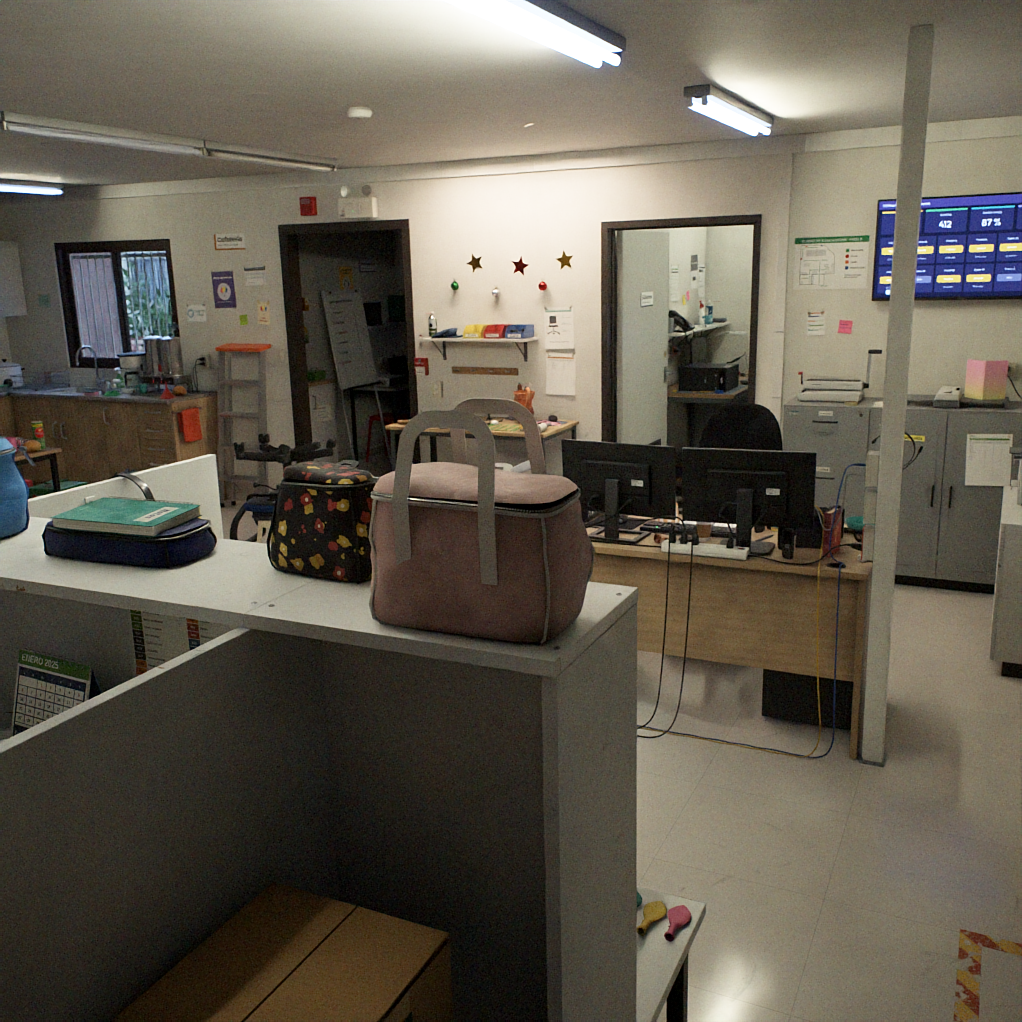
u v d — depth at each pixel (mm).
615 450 4113
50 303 8867
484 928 1312
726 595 3949
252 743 1213
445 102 4441
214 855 1169
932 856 3230
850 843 3308
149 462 8063
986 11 3072
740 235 8856
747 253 8864
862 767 3793
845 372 6150
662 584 4055
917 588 5796
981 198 5576
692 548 3882
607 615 1157
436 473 1121
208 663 1133
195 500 2287
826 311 6120
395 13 2870
